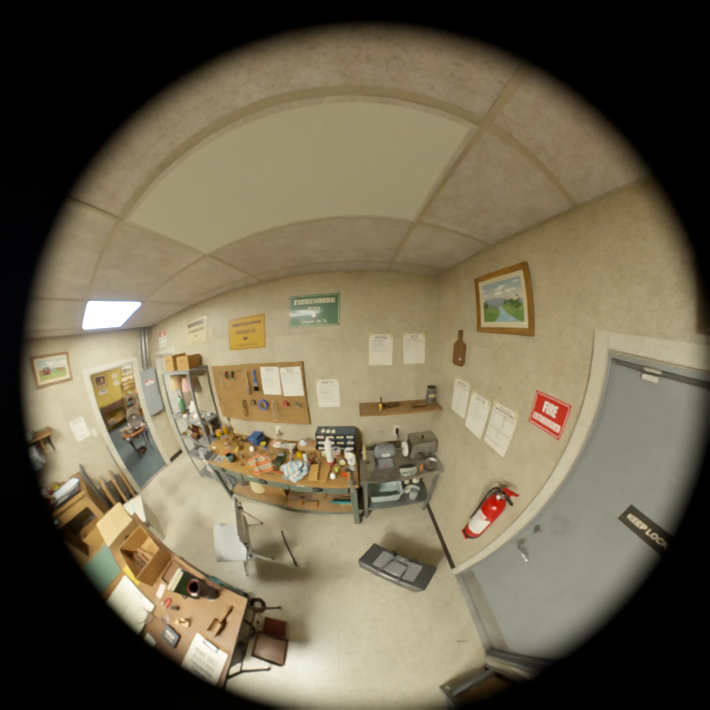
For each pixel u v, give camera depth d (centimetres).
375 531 129.3
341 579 66.4
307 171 23.8
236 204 27.1
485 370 91.5
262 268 101.6
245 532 66.8
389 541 114.5
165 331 120.7
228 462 111.3
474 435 99.1
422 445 152.1
